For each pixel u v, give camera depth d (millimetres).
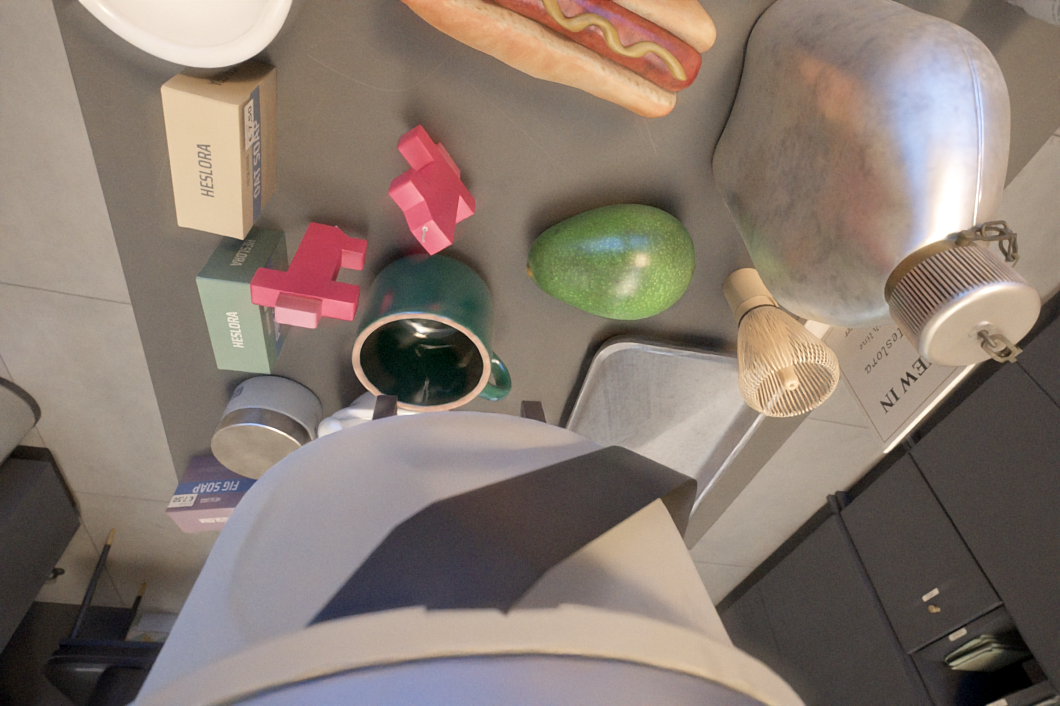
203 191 291
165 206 359
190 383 466
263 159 315
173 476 1882
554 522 56
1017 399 1431
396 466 77
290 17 290
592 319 430
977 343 182
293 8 288
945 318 174
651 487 76
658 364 457
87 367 1543
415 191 277
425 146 309
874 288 207
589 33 259
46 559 1791
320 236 349
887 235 199
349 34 296
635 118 329
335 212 365
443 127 330
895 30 208
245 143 279
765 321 350
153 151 335
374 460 78
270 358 376
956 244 185
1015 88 322
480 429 86
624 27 258
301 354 447
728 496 594
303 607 58
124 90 312
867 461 1910
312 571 62
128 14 248
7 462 1687
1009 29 301
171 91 258
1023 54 310
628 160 346
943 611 1542
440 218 288
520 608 57
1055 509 1307
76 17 288
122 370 1553
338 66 307
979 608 1451
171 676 57
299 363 454
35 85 1057
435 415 90
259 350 365
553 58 264
